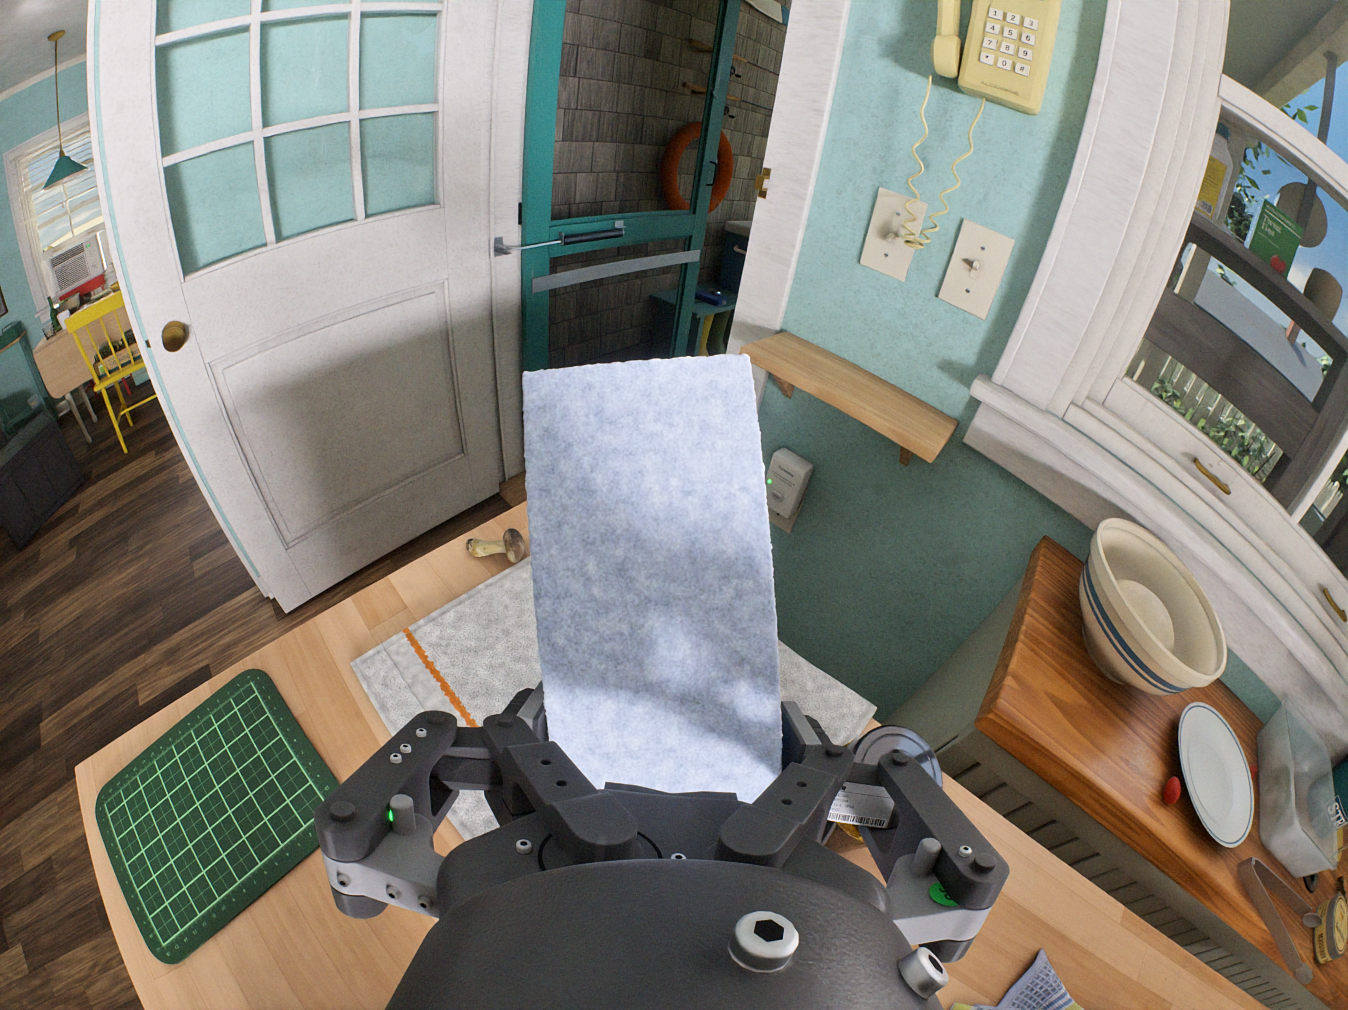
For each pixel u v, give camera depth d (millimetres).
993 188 418
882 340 628
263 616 1294
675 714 139
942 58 332
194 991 130
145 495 1561
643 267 1750
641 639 141
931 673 802
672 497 143
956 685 585
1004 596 637
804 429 795
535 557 142
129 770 226
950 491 649
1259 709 316
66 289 1552
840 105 487
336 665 358
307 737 305
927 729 569
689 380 146
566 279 1520
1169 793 260
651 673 140
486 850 73
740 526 143
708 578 141
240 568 1406
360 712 333
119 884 156
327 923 211
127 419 1962
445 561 457
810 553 904
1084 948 202
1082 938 210
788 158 568
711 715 139
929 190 476
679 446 144
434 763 103
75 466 1453
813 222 611
